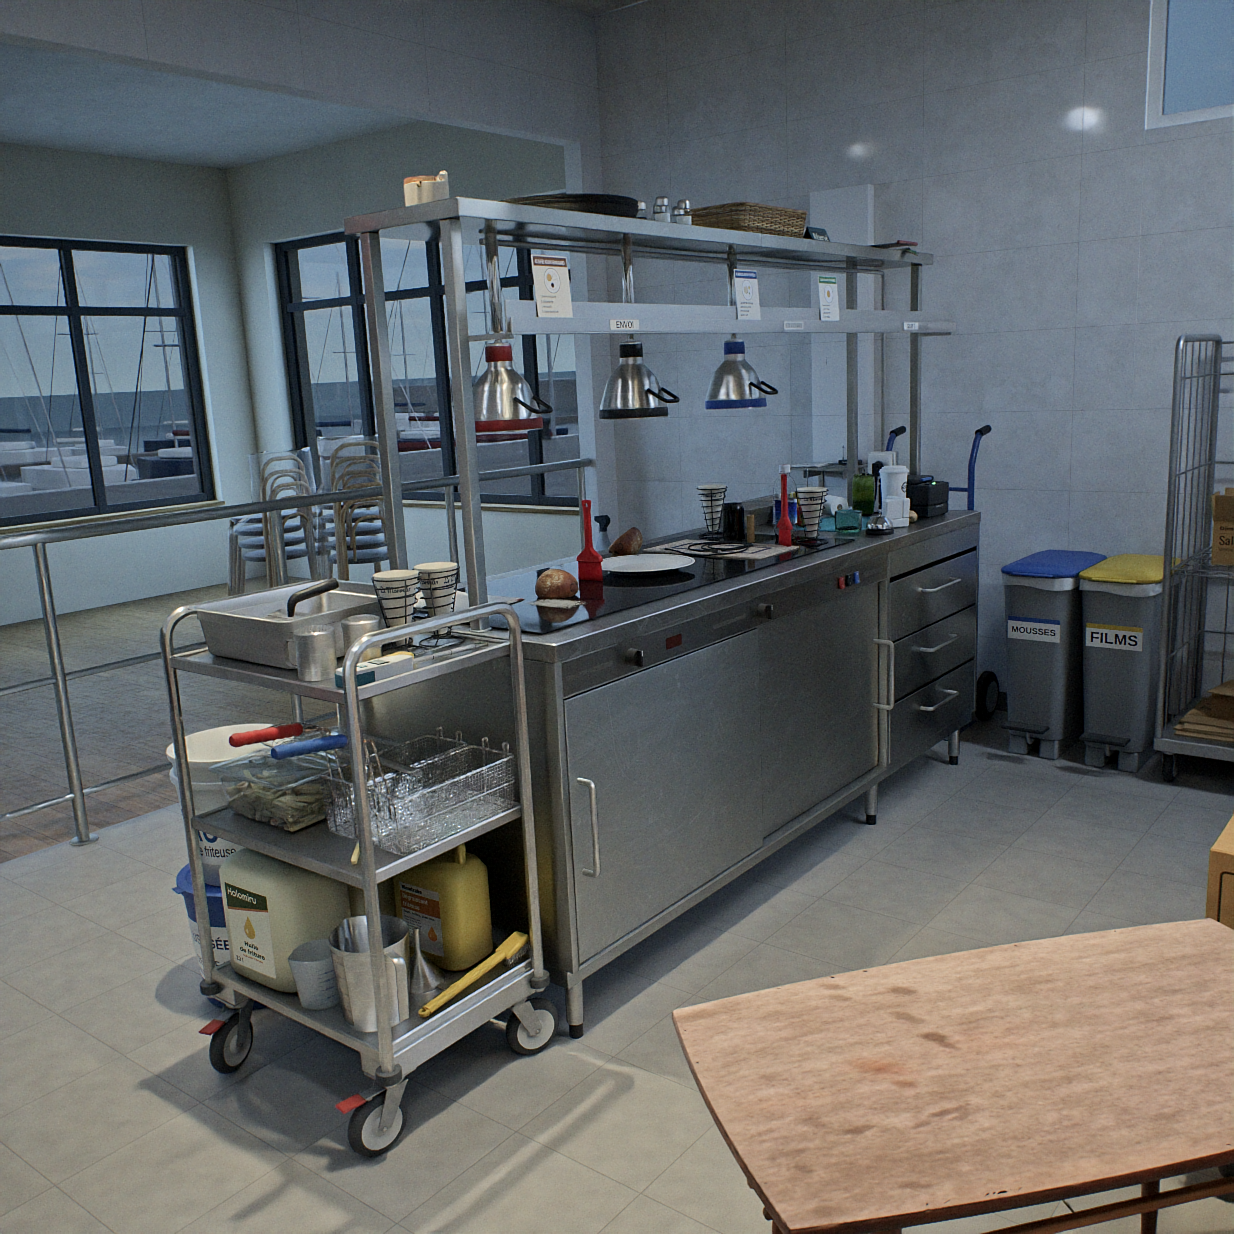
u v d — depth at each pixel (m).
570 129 5.229
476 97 4.768
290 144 7.748
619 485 5.725
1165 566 3.684
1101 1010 1.566
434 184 2.420
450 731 2.516
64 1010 2.749
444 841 2.195
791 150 4.818
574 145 5.310
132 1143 2.248
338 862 2.130
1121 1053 1.468
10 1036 2.648
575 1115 2.268
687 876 2.737
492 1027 2.591
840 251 3.380
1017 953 1.725
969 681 4.024
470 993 2.301
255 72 3.968
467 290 7.394
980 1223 1.935
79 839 3.781
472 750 2.484
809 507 3.343
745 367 3.266
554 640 2.308
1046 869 3.251
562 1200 2.036
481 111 4.797
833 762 3.325
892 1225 1.210
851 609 3.322
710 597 2.690
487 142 6.918
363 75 4.318
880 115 4.558
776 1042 1.527
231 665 2.227
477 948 2.416
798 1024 1.567
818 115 4.716
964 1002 1.601
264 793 2.318
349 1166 2.151
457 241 2.259
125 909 3.276
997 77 4.262
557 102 5.146
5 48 5.354
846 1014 1.585
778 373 5.059
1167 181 3.986
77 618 7.669
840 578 3.186
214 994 2.452
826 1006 1.607
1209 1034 1.499
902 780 3.993
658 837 2.627
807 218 4.833
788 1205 1.230
